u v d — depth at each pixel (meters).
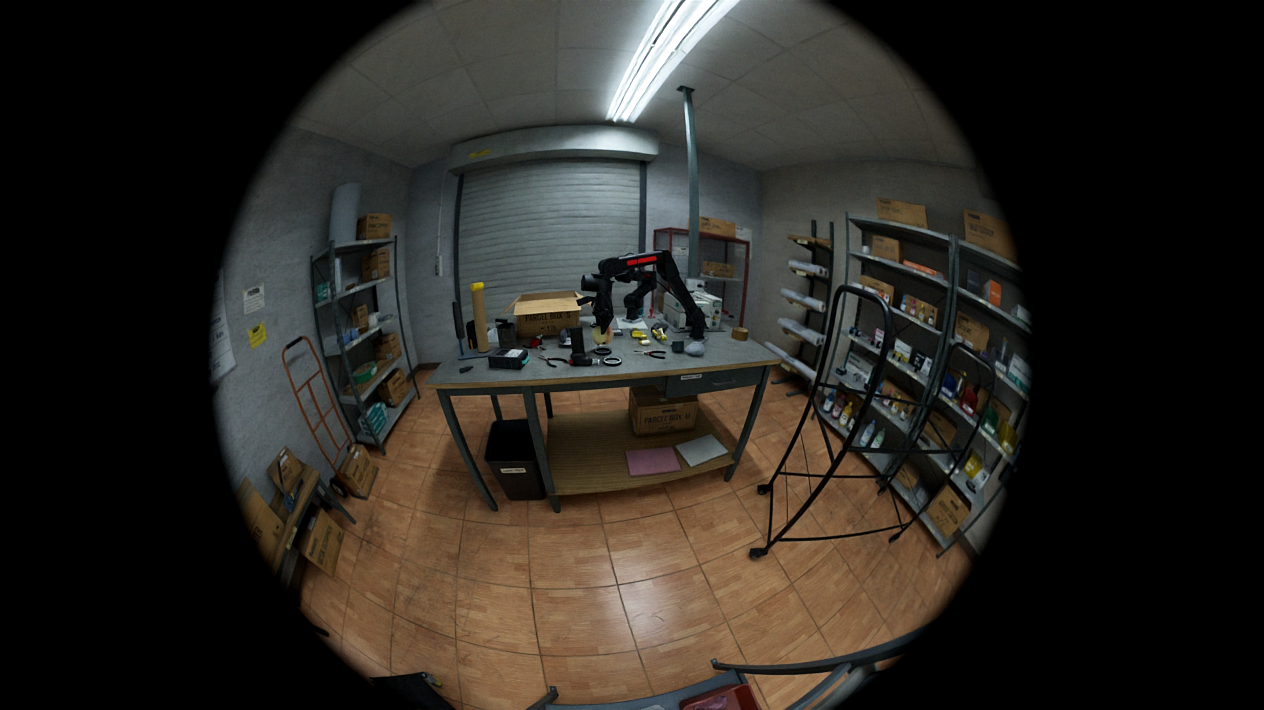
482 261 2.330
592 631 0.517
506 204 2.136
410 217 1.842
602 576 0.825
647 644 0.448
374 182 0.957
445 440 1.571
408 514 0.847
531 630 0.468
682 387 0.986
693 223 1.449
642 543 1.019
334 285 0.683
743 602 0.580
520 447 1.446
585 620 0.574
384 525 0.670
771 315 3.004
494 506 1.087
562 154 1.935
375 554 0.444
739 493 1.276
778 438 1.709
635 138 1.858
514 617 0.515
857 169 0.945
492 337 1.125
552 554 0.919
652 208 2.520
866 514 0.734
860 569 0.400
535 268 2.501
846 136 0.668
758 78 0.568
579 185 2.227
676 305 1.318
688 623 0.538
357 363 1.282
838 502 0.953
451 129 1.128
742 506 1.177
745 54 0.369
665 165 2.312
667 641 0.455
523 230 2.302
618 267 0.938
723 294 3.060
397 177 1.308
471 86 0.624
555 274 2.579
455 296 2.420
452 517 0.972
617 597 0.711
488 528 0.985
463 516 1.007
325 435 0.689
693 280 1.564
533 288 2.574
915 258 0.698
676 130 1.816
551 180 2.143
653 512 1.213
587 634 0.498
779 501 1.143
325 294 0.694
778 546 0.840
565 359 0.954
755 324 3.376
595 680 0.247
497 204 2.108
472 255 2.265
